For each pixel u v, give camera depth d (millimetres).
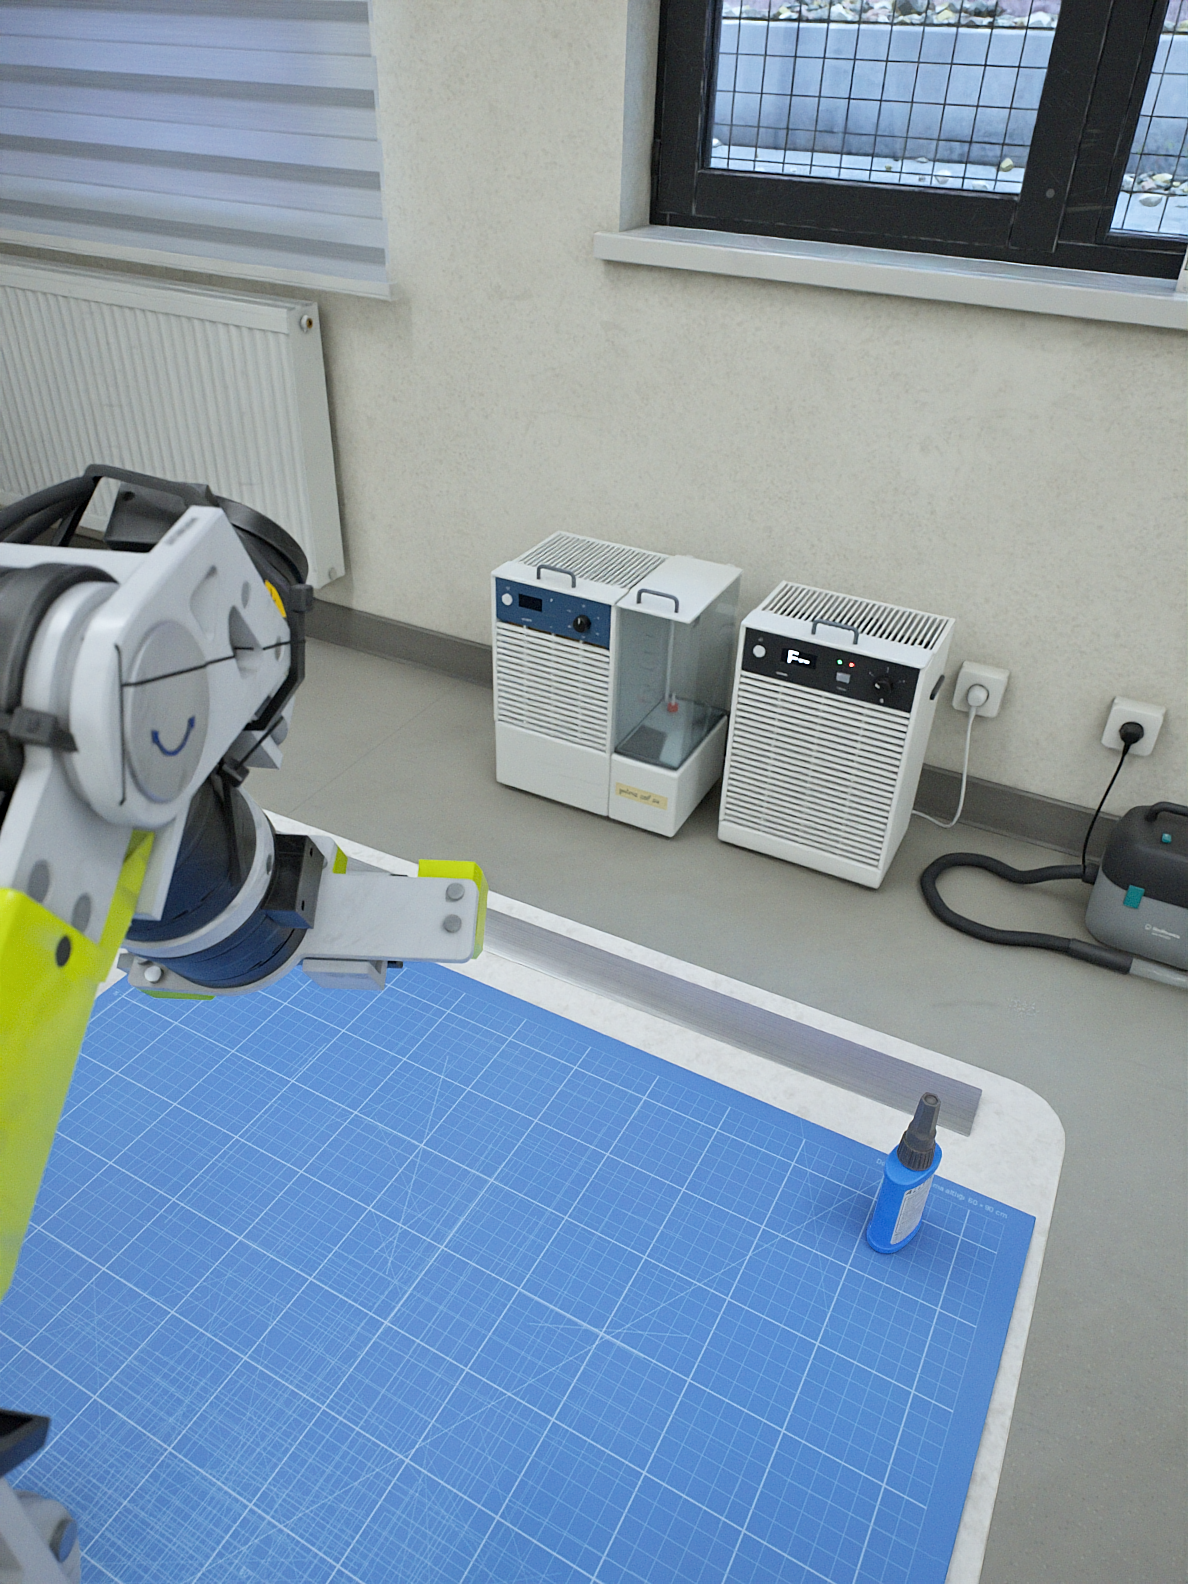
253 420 2474
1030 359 1832
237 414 2491
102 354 2579
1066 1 1674
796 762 2019
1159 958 1937
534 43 1940
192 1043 741
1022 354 1833
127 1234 625
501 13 1941
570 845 2181
